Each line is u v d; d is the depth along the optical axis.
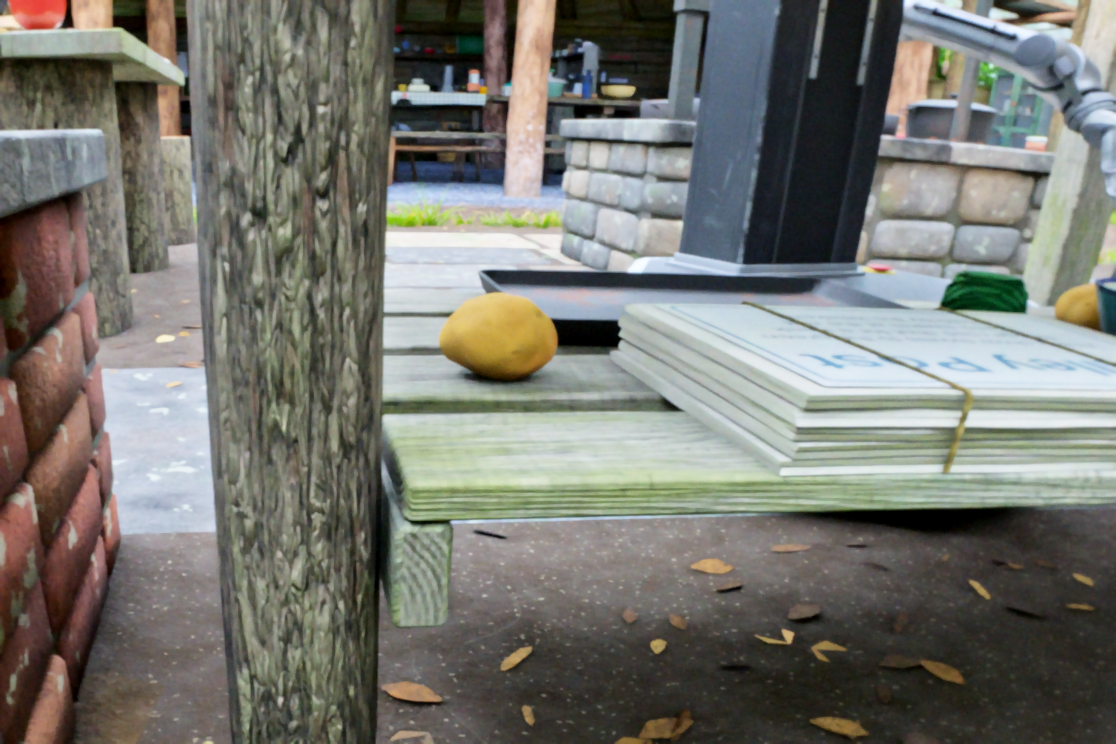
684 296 0.786
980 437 0.390
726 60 1.064
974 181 2.372
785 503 0.393
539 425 0.445
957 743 0.644
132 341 1.815
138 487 1.093
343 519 0.388
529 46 5.326
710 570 0.903
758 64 1.025
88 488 0.757
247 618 0.414
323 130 0.306
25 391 0.570
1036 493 0.403
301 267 0.330
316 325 0.342
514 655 0.757
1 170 0.461
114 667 0.739
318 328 0.342
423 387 0.505
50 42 1.480
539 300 0.747
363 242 0.337
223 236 0.331
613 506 0.386
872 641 0.780
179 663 0.744
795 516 1.036
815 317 0.523
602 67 11.336
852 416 0.378
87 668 0.735
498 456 0.403
